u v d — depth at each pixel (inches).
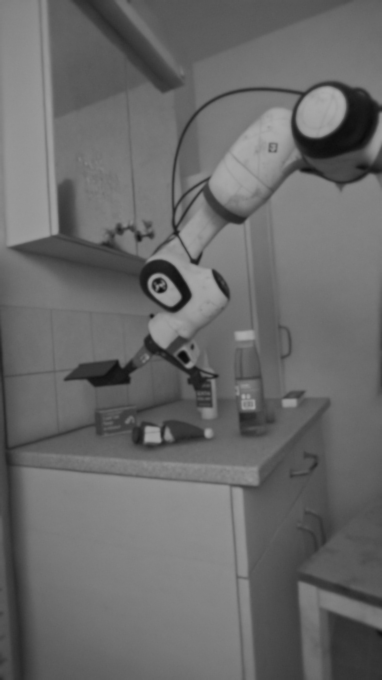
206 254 61.92
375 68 64.44
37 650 33.48
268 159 26.92
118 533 29.84
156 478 28.64
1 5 37.04
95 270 47.73
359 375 65.68
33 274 39.31
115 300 50.76
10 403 35.44
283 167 27.33
